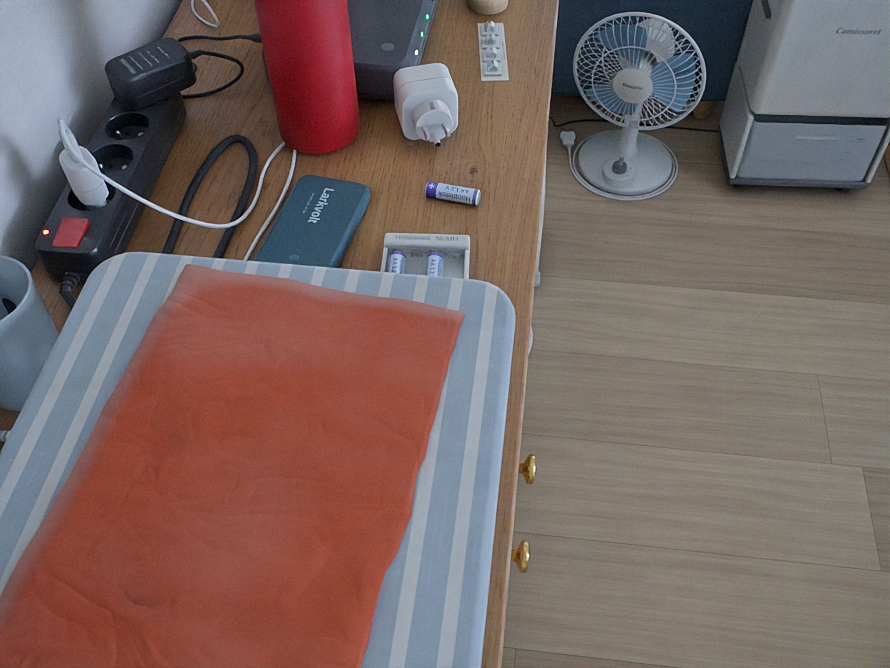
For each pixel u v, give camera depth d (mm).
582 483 1541
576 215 1949
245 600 474
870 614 1392
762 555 1455
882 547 1460
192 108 905
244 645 463
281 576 482
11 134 744
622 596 1415
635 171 1993
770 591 1417
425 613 474
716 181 2011
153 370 566
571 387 1666
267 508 510
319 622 467
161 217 807
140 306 609
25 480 527
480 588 483
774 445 1583
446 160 850
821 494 1522
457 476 524
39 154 788
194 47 971
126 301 612
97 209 755
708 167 2041
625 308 1783
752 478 1542
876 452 1571
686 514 1502
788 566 1442
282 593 476
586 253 1878
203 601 474
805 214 1942
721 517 1498
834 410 1627
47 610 472
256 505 512
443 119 836
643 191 1981
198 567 484
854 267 1844
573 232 1917
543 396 1654
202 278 619
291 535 499
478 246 780
